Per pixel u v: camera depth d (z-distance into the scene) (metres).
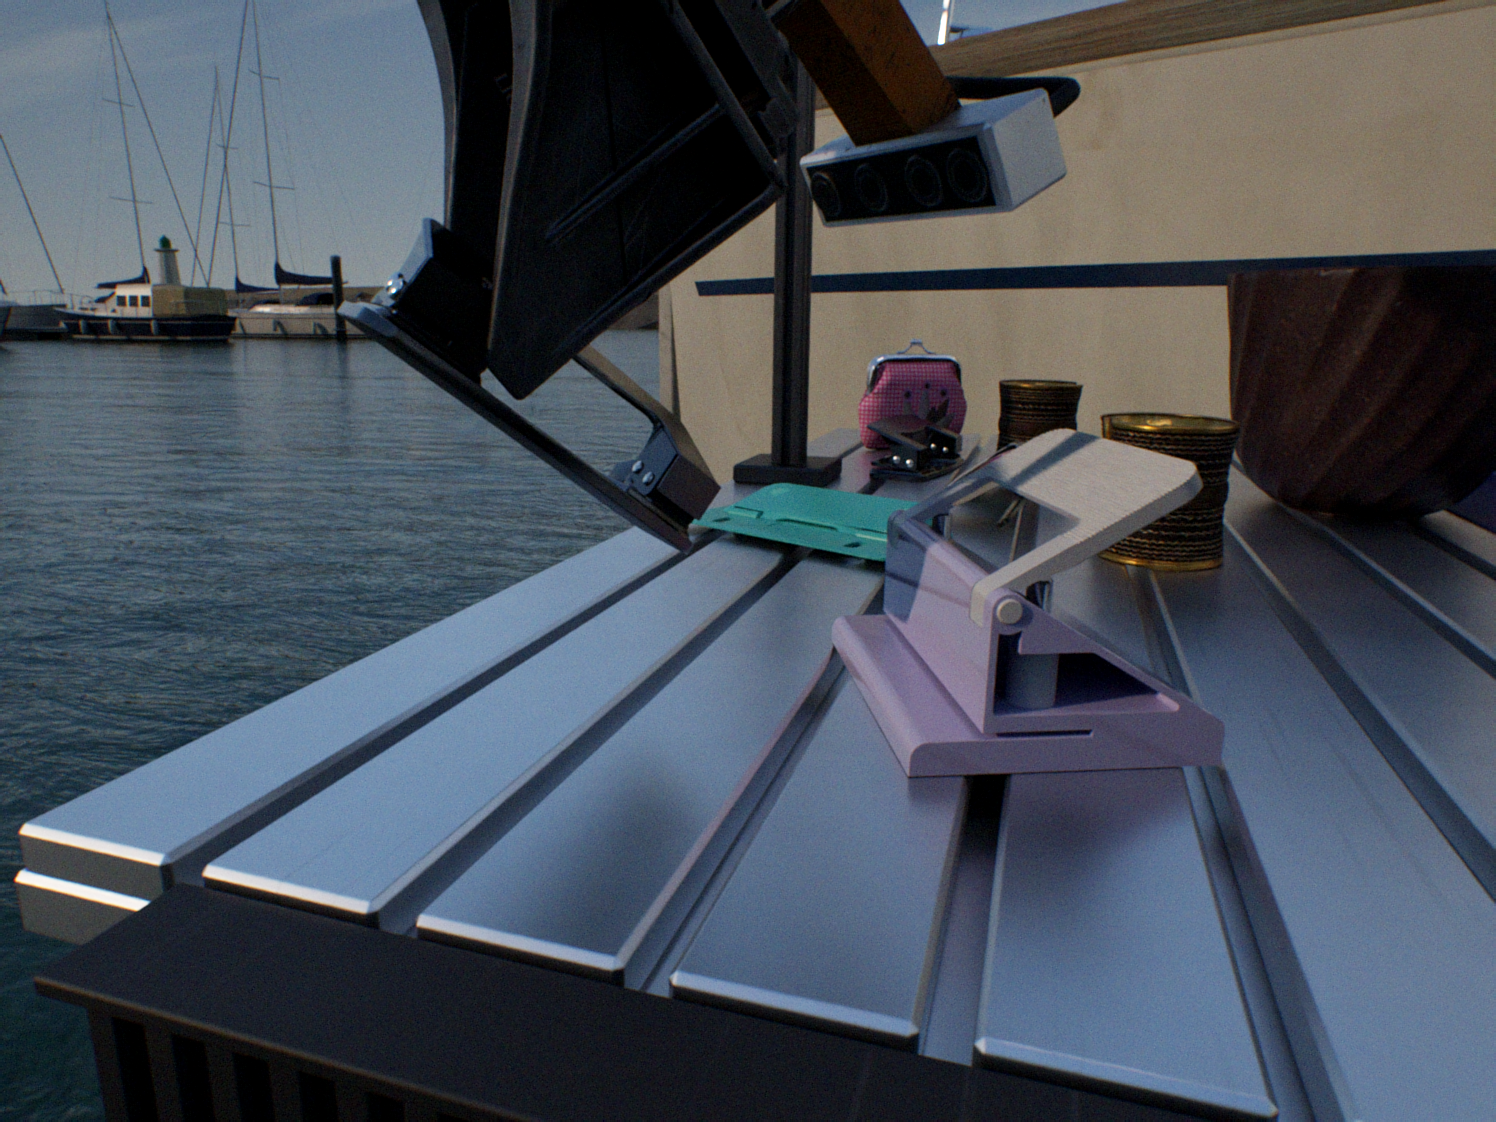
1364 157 1.061
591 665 0.300
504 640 0.322
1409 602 0.388
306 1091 0.148
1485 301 0.461
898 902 0.178
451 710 0.264
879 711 0.256
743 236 1.899
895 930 0.170
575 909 0.175
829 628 0.337
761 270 1.879
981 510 0.549
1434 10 0.980
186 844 0.196
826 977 0.158
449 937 0.171
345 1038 0.147
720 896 0.180
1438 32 0.978
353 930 0.173
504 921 0.171
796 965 0.160
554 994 0.157
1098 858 0.193
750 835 0.225
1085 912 0.175
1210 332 1.258
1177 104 1.175
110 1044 0.159
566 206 0.220
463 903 0.177
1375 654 0.314
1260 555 0.448
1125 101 1.217
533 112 0.205
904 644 0.294
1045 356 1.451
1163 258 1.262
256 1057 0.147
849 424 1.832
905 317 1.628
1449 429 0.484
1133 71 1.195
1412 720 0.261
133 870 0.193
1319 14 1.044
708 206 0.236
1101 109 1.244
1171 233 1.241
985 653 0.223
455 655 0.307
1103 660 0.264
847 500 0.490
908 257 1.576
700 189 0.233
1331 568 0.425
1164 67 1.169
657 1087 0.138
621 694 0.278
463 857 0.203
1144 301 1.304
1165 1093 0.136
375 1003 0.155
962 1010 0.167
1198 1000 0.152
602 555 0.439
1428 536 0.502
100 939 0.170
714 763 0.234
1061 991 0.154
